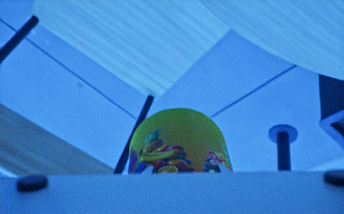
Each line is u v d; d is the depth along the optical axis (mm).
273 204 52
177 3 656
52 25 764
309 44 356
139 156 206
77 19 737
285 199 53
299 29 346
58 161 644
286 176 65
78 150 682
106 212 51
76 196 59
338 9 323
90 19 729
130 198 57
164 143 200
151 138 216
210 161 184
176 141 199
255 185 61
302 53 365
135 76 817
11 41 697
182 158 180
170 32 706
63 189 63
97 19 725
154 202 54
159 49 744
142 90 846
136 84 836
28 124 647
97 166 689
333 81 904
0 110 629
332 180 59
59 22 754
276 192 57
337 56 358
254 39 366
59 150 657
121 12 699
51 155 642
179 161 177
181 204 53
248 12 346
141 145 218
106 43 766
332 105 845
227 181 63
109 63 807
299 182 61
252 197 55
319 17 333
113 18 714
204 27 679
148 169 162
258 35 362
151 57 765
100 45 774
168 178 67
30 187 62
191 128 219
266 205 51
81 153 682
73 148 678
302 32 348
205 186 61
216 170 157
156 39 727
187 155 183
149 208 52
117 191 60
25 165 603
